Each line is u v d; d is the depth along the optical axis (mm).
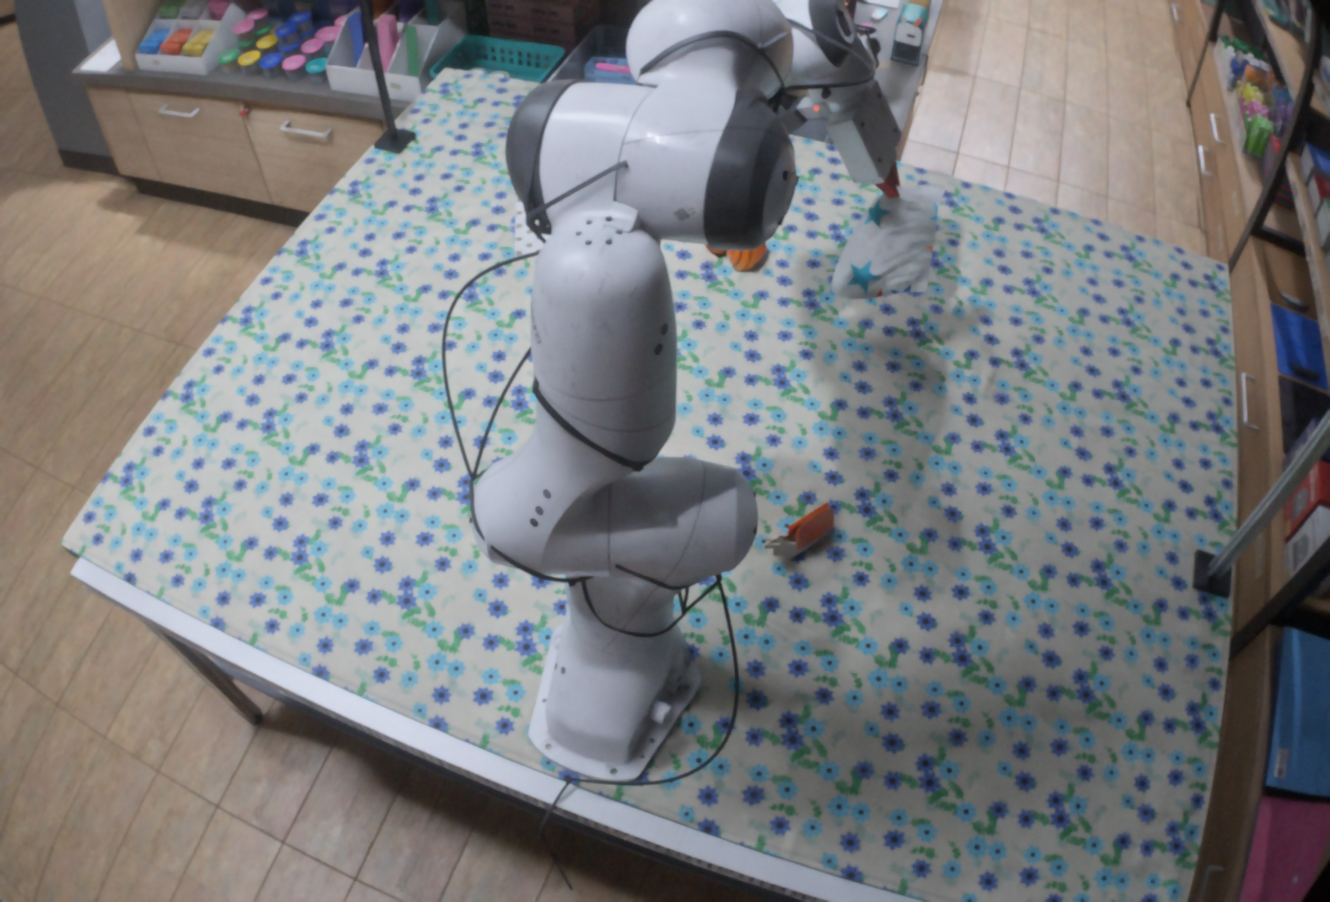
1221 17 2761
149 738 1826
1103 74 3235
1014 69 3217
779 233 1573
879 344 1428
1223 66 2736
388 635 1164
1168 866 955
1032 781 1036
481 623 1173
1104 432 1328
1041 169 2864
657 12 670
